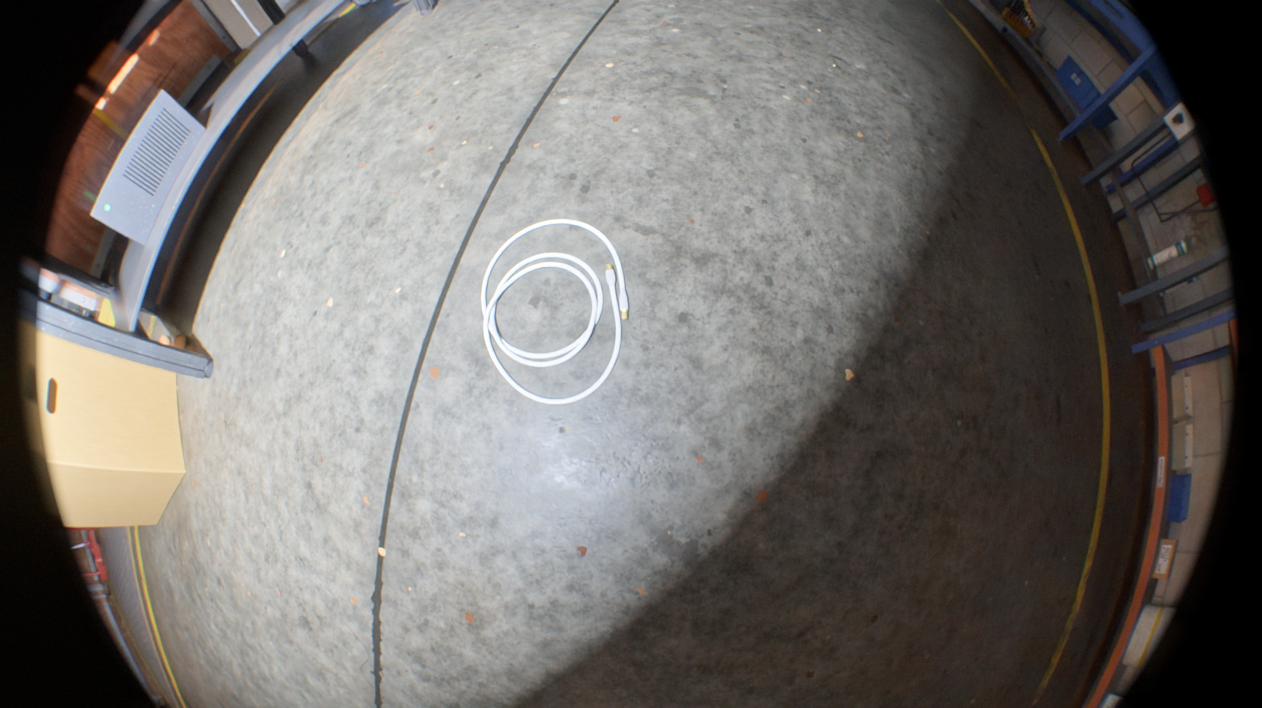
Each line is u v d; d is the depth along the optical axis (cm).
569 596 34.3
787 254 44.4
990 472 36.3
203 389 39.0
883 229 45.9
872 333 41.8
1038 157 57.6
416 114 52.7
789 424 39.1
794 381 40.3
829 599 33.5
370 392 39.8
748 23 60.5
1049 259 46.7
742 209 46.0
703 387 40.2
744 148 48.9
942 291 43.5
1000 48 88.1
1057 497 33.6
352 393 39.8
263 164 54.0
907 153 50.7
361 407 39.3
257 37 117.3
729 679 31.1
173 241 51.5
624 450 38.6
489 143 49.5
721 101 51.8
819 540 35.6
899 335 41.7
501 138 49.7
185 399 38.1
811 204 46.5
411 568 34.3
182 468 32.9
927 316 42.5
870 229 45.8
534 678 31.1
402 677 29.4
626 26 58.8
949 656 28.4
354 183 48.9
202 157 27.1
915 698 26.8
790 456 38.2
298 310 42.9
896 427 38.7
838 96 53.9
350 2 82.1
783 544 35.7
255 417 38.3
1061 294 44.5
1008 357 40.9
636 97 51.8
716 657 32.1
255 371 40.2
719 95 52.2
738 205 46.1
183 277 46.7
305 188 49.7
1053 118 71.6
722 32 58.7
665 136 49.3
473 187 47.2
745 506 36.9
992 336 41.8
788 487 37.4
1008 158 54.6
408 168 48.9
